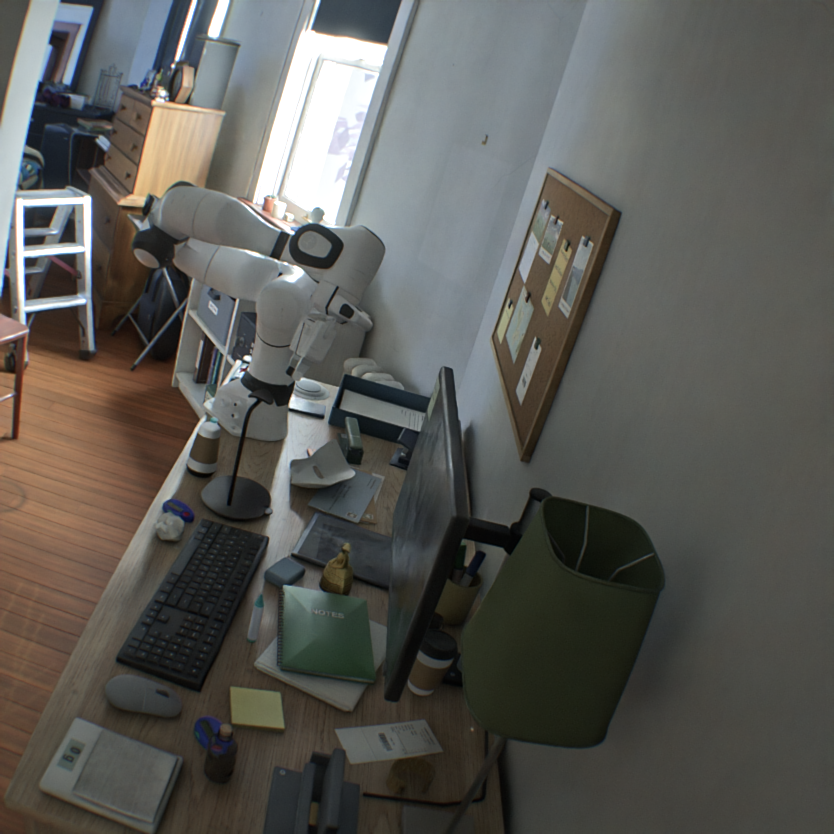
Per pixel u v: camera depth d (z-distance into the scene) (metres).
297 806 0.929
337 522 1.614
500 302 2.311
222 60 3.708
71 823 0.786
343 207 3.166
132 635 1.123
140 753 0.909
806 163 0.728
